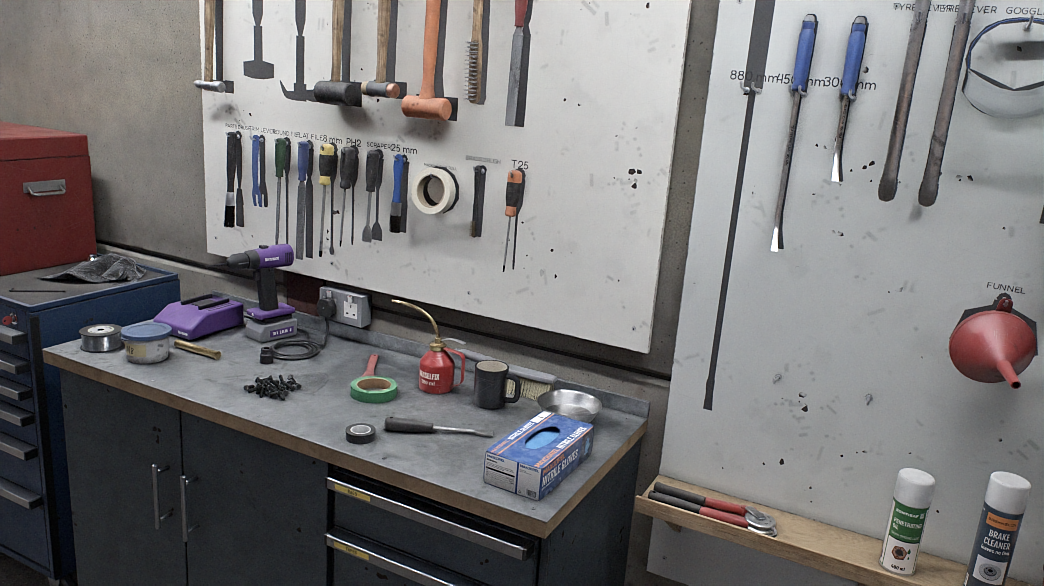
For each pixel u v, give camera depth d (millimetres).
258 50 2184
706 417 1806
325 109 2121
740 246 1693
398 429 1725
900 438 1624
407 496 1615
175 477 1945
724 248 1710
